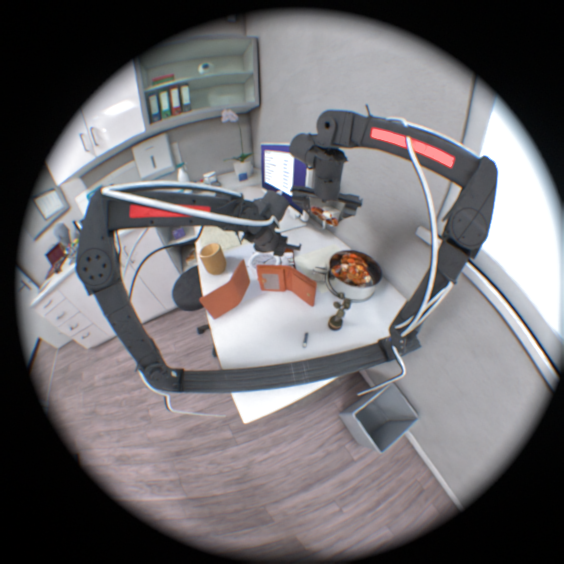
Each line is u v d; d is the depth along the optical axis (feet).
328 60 0.836
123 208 0.405
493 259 0.770
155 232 2.789
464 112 0.383
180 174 3.131
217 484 1.699
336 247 2.420
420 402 1.884
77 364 2.602
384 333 1.528
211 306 1.521
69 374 2.206
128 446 1.683
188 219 0.682
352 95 1.045
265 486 1.807
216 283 1.986
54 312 1.595
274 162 2.211
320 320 1.653
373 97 0.897
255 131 3.397
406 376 2.110
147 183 0.393
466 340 1.118
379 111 0.970
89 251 0.320
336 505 1.445
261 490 1.733
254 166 4.492
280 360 1.395
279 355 1.425
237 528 0.967
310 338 1.530
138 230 2.516
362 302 1.782
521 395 0.433
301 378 1.230
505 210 0.560
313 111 1.625
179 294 2.629
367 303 1.771
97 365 2.885
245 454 2.280
